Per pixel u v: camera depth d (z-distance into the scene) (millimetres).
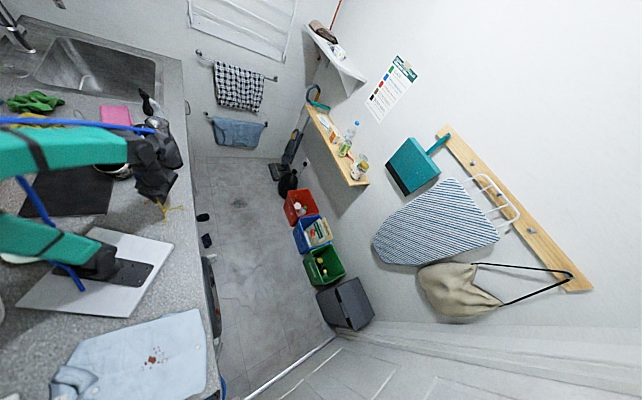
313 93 1532
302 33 1172
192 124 1421
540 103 507
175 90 890
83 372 341
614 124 410
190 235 587
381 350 973
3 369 302
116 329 399
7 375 301
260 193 1853
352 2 1029
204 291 527
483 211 670
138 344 396
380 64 945
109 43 835
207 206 1509
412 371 716
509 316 640
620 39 385
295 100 1621
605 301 456
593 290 471
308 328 1394
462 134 689
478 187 672
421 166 792
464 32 627
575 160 469
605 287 454
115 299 414
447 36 673
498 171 615
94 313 385
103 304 399
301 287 1547
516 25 518
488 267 679
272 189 1959
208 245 1328
